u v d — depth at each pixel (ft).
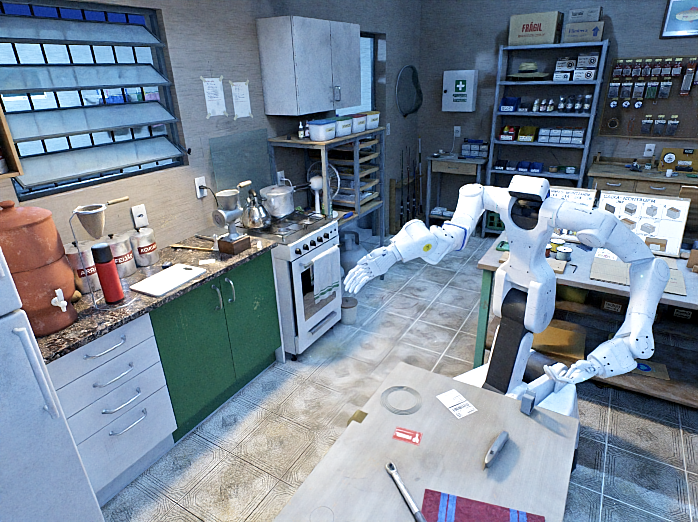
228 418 8.102
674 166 13.042
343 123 9.924
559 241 8.171
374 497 3.602
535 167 14.930
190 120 8.233
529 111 14.159
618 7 12.862
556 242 8.130
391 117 15.253
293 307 8.995
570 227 4.864
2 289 4.212
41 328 5.486
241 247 7.886
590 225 4.709
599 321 10.776
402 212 16.462
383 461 3.929
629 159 14.007
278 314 9.052
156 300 6.311
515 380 6.060
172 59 7.683
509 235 5.519
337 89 10.444
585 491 6.515
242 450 7.405
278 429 7.817
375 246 15.751
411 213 18.149
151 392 6.652
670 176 12.404
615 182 13.009
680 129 13.089
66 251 6.346
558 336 8.813
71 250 6.374
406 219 17.448
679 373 7.808
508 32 14.535
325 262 9.157
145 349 6.416
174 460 7.253
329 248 9.558
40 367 4.469
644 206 8.072
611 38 13.206
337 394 8.618
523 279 5.613
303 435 7.672
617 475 6.752
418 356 9.678
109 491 6.586
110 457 6.247
